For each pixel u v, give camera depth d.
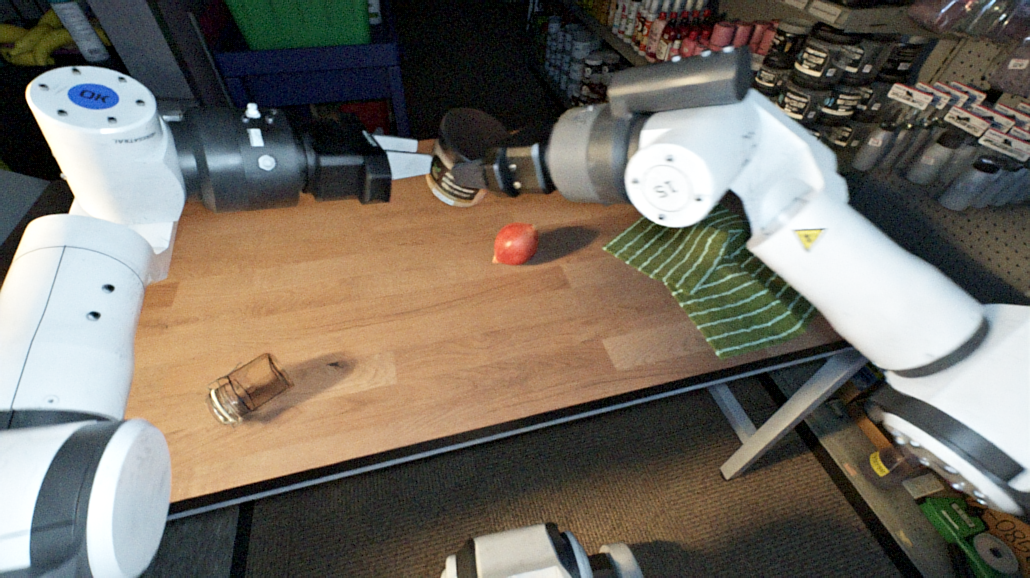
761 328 0.666
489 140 0.510
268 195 0.377
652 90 0.319
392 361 0.614
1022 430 0.248
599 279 0.734
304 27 1.153
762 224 0.356
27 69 1.015
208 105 1.121
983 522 1.032
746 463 1.139
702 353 0.636
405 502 1.183
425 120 2.678
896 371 0.314
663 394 0.656
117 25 0.915
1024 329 0.266
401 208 0.854
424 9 4.226
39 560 0.173
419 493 1.200
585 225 0.832
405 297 0.696
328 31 1.177
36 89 0.278
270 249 0.764
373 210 0.847
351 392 0.579
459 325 0.660
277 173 0.369
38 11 2.069
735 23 1.429
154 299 0.680
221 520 1.142
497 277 0.731
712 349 0.642
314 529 1.133
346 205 0.856
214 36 1.226
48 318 0.243
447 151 0.485
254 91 1.225
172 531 1.121
